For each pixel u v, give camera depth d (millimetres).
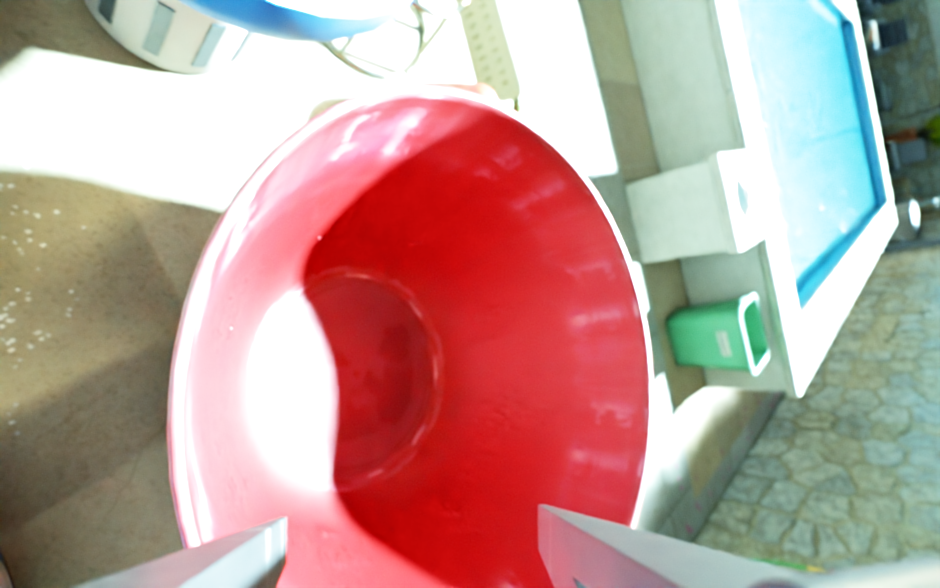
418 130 242
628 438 311
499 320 369
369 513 309
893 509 2405
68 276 238
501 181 298
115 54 262
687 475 2619
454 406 373
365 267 343
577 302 339
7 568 203
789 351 2544
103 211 251
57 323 233
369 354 342
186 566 71
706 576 62
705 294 2809
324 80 349
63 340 234
